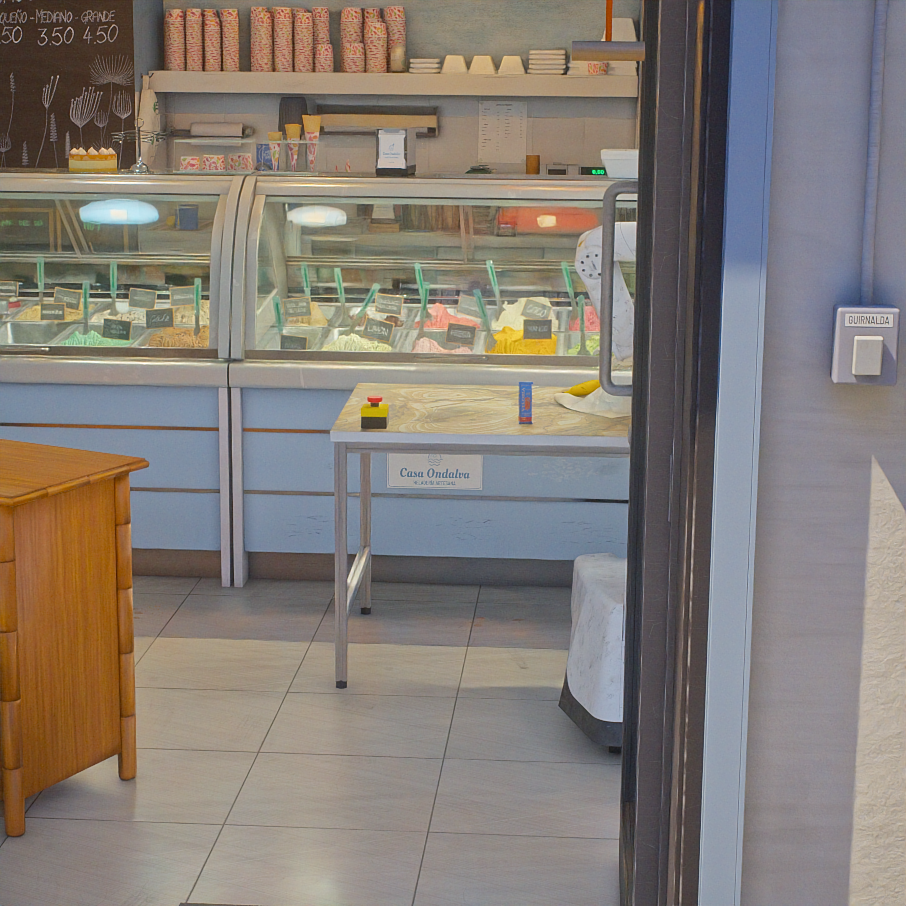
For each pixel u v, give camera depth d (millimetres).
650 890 2974
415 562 6210
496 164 8483
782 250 2511
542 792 4472
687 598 2610
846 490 2568
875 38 2426
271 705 5048
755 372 2482
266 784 4506
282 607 5938
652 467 2841
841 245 2504
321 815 4326
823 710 2631
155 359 6085
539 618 5848
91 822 4275
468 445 5035
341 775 4567
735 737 2582
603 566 4986
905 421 2544
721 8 2443
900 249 2500
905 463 2555
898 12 2441
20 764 4164
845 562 2588
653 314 2796
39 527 4171
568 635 5680
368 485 5790
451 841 4190
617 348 4895
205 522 6150
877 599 2595
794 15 2451
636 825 2955
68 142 8027
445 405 5418
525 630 5724
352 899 3898
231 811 4343
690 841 2669
